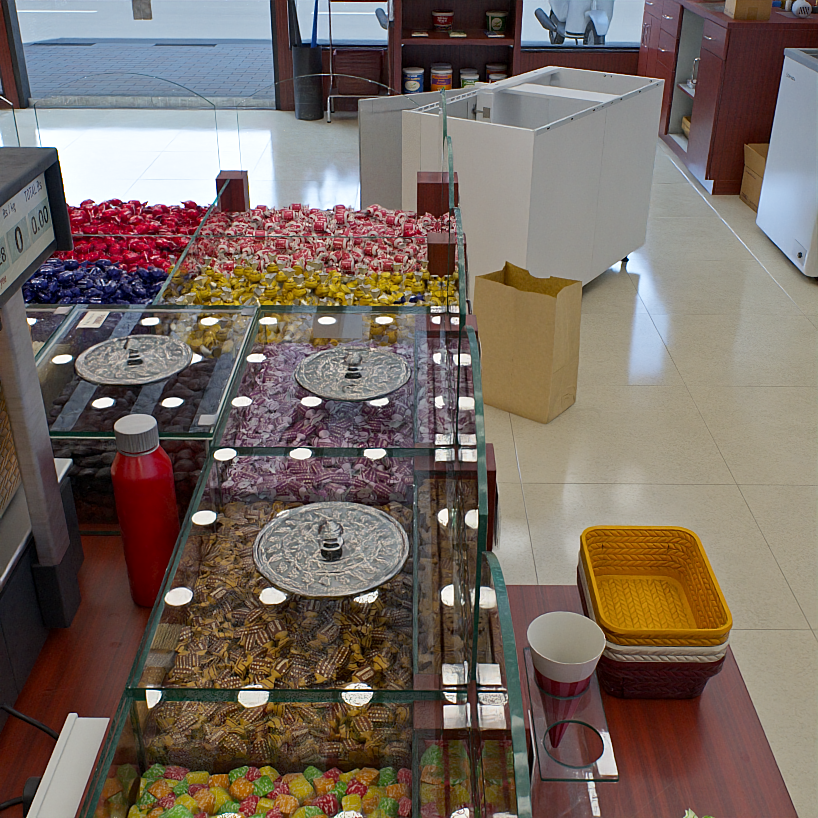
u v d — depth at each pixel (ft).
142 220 7.091
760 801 3.420
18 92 23.380
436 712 2.806
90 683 3.565
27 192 3.108
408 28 15.682
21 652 3.463
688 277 14.150
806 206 13.836
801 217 14.012
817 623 7.685
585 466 9.676
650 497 9.208
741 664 7.285
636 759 3.579
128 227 6.896
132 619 3.869
